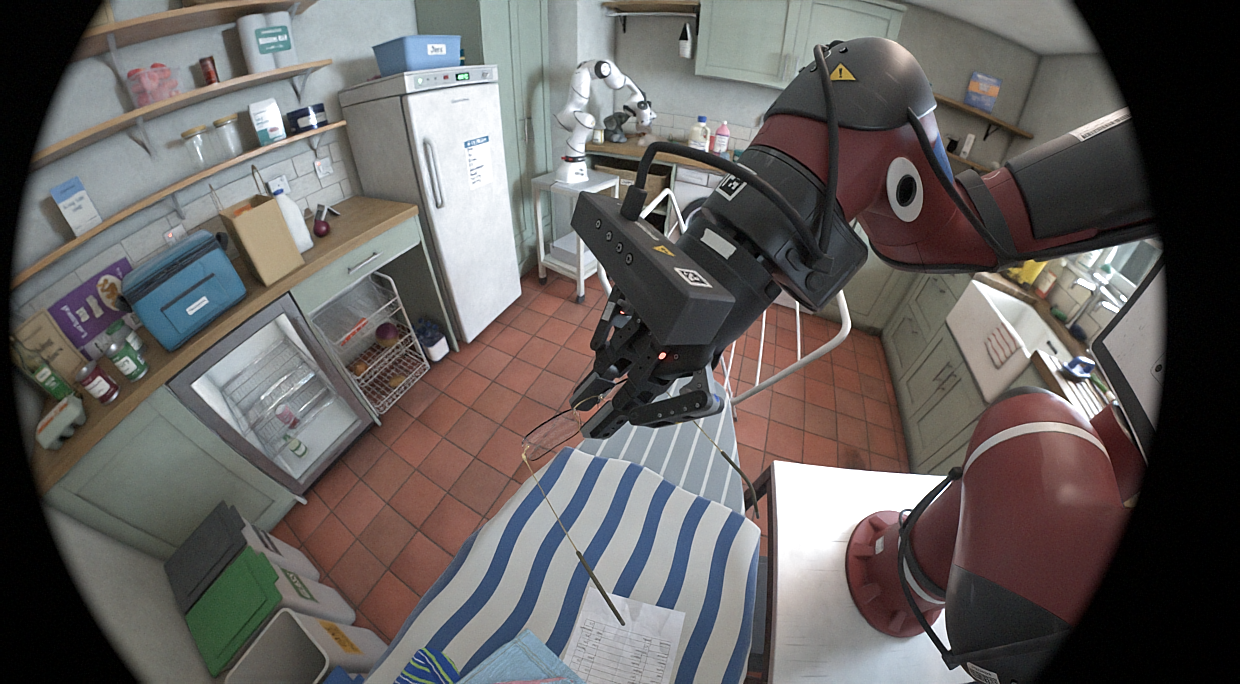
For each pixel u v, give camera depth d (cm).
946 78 120.0
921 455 111.3
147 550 45.5
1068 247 9.3
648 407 20.7
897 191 14.4
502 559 37.0
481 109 136.3
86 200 37.9
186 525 59.9
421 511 116.0
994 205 13.6
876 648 25.3
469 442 142.9
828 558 36.8
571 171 179.6
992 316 85.9
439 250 146.8
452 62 121.0
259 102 80.0
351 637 62.5
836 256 16.3
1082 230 8.7
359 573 92.8
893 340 170.9
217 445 71.7
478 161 147.7
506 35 143.3
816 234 16.0
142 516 46.4
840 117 13.4
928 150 12.0
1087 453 8.9
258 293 80.0
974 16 82.6
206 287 64.1
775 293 18.7
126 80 41.5
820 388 165.1
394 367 175.9
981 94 105.1
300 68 85.1
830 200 14.4
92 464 34.2
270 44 72.8
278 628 48.0
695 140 196.1
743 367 179.1
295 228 93.9
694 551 37.8
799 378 171.5
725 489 44.6
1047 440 11.8
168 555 51.9
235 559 55.7
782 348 190.4
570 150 176.9
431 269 150.1
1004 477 13.4
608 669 26.9
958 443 90.1
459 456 137.1
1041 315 81.8
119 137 46.7
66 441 29.3
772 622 32.1
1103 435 9.9
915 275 157.4
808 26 131.5
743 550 36.9
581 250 196.3
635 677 26.1
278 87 93.1
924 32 112.2
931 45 114.3
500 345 191.7
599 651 28.6
